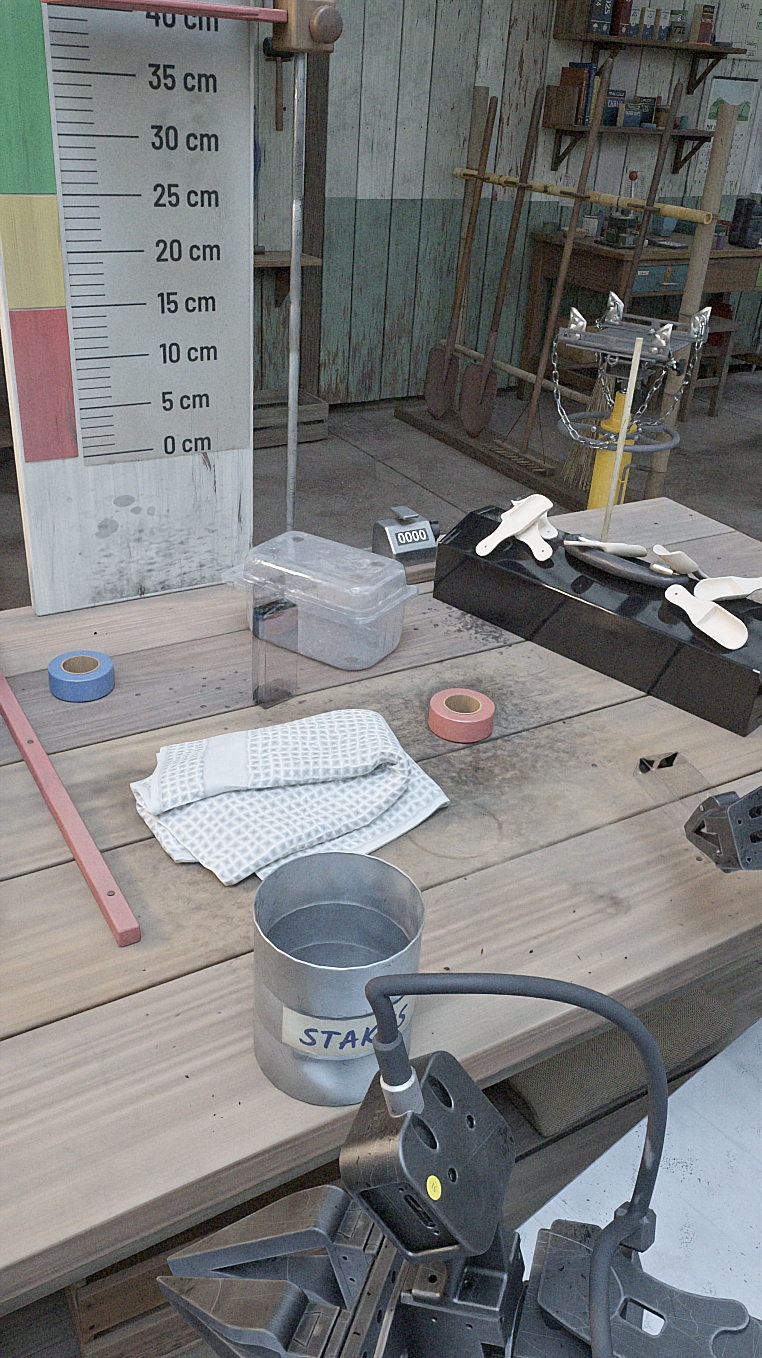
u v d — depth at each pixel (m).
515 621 1.189
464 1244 0.307
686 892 0.827
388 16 4.061
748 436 4.846
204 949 0.743
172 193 1.031
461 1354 0.349
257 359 4.434
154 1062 0.657
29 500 1.099
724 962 0.798
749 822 0.681
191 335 1.105
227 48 0.996
